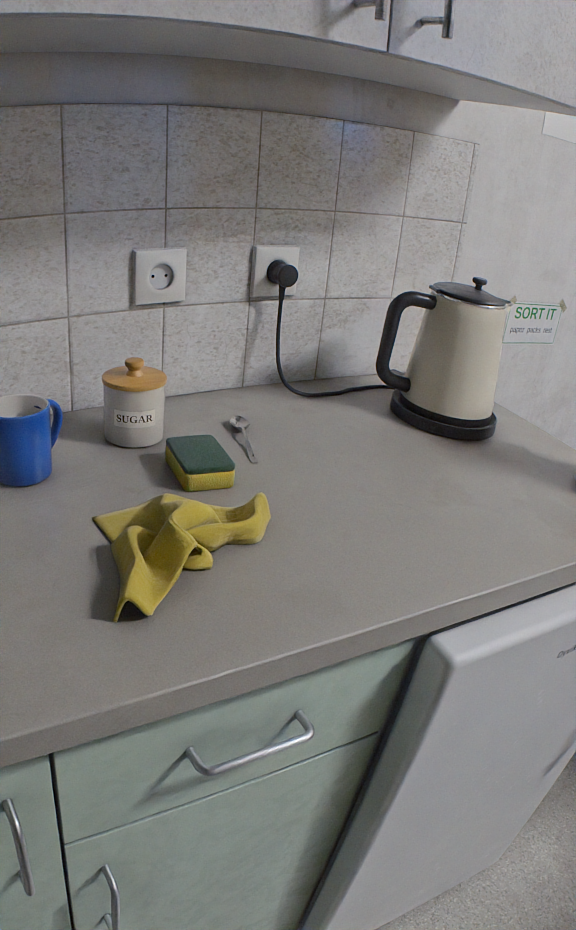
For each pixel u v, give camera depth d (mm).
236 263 945
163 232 877
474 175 953
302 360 1101
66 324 922
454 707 746
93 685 586
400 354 1163
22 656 613
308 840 954
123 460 891
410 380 985
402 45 521
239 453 908
